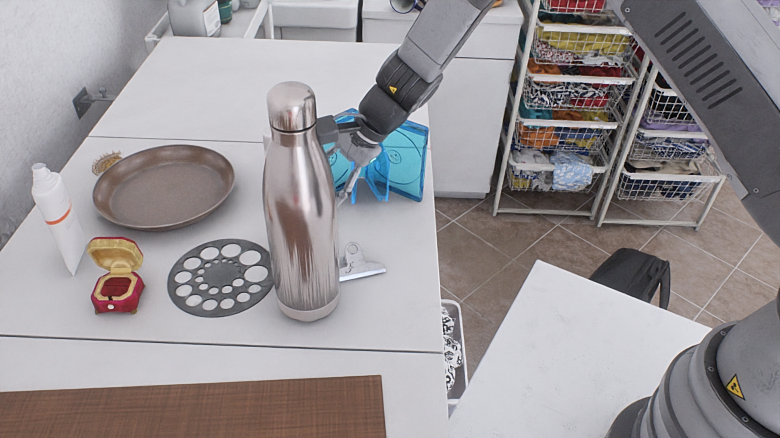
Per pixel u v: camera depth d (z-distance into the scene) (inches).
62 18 43.87
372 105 26.06
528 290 33.39
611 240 93.57
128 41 55.27
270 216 23.41
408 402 24.56
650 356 30.08
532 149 94.60
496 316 80.79
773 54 14.67
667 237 94.53
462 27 21.48
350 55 49.94
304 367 25.74
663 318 32.07
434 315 28.23
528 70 80.93
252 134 40.01
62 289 28.76
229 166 35.39
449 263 88.48
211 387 24.72
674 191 92.27
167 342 26.67
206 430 23.22
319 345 26.67
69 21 44.86
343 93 44.79
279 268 25.27
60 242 28.12
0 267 29.77
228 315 27.81
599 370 29.34
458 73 82.56
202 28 52.85
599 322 31.73
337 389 24.84
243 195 34.87
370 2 78.65
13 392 24.21
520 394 28.15
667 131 83.52
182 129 40.24
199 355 26.05
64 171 36.18
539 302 32.72
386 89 25.71
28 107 40.14
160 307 28.09
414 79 24.84
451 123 88.09
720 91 15.21
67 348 26.10
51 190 26.63
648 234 94.96
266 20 65.11
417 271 30.46
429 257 31.29
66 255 28.65
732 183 15.96
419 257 31.27
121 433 22.99
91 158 37.32
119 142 38.81
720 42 14.69
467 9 20.81
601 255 90.81
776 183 14.95
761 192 15.33
